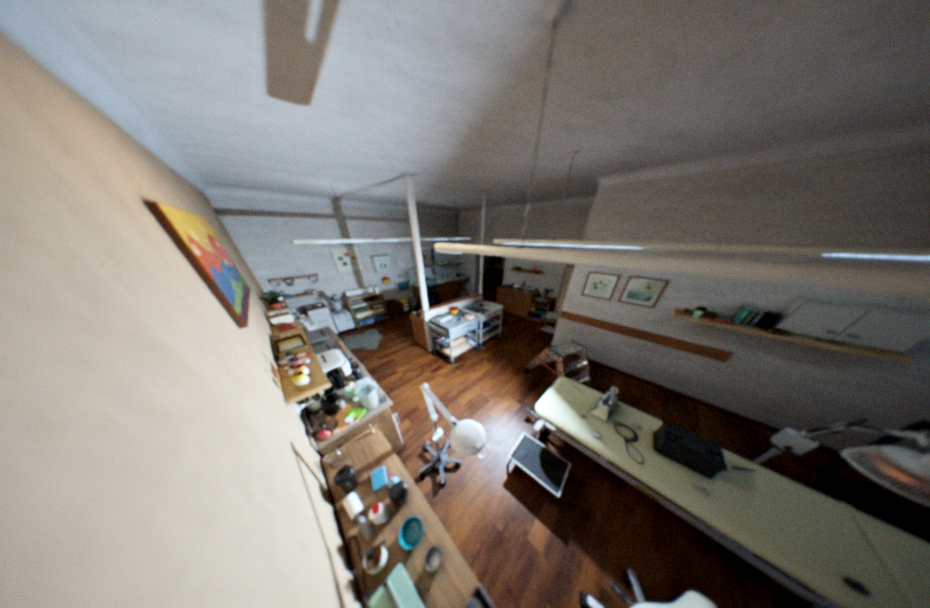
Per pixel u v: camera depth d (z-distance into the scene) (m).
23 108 0.404
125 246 0.486
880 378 1.459
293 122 1.054
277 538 0.465
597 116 1.009
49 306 0.269
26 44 0.528
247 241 2.824
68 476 0.207
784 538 0.911
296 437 0.974
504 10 0.528
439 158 1.565
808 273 0.381
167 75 0.740
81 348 0.280
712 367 2.070
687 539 1.252
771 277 0.411
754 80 0.774
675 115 1.003
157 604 0.221
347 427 1.277
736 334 1.868
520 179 2.183
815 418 1.732
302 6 0.517
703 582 1.098
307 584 0.483
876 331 1.331
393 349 3.321
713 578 1.110
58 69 0.617
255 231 2.843
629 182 1.982
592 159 1.598
